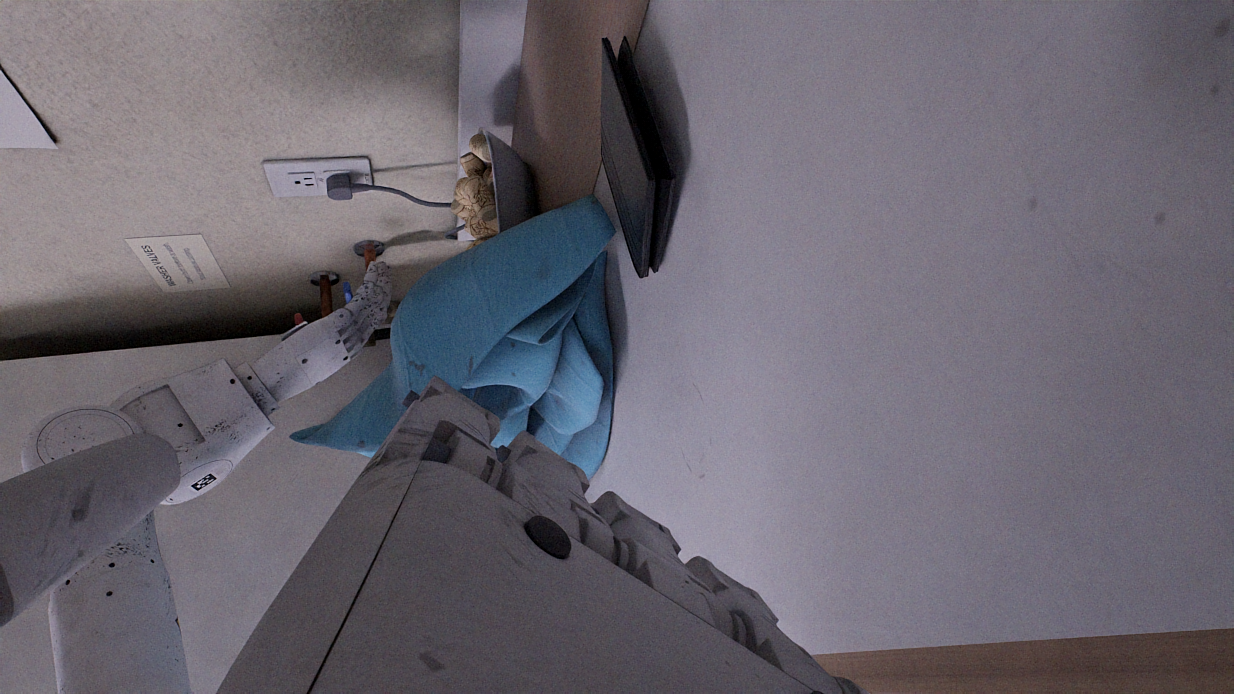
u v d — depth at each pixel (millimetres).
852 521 273
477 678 58
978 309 202
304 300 1223
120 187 894
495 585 69
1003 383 196
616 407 579
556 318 506
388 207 1034
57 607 593
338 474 1127
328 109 843
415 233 1106
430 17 754
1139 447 161
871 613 268
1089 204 167
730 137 336
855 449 266
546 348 527
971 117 197
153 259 1038
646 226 406
